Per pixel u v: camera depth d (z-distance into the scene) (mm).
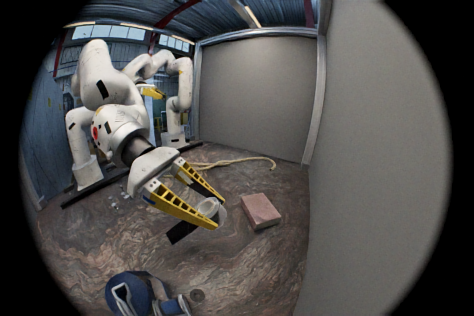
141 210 266
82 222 148
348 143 172
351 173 143
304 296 102
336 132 248
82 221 150
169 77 5646
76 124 180
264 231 260
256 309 104
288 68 493
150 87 360
